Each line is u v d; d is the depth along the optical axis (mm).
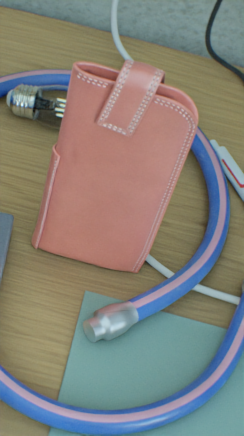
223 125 721
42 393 549
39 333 574
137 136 506
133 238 580
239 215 665
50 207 574
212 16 700
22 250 612
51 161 543
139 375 566
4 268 600
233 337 574
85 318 585
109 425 525
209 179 662
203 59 768
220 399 565
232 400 566
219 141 709
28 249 613
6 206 632
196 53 805
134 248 589
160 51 764
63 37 754
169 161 520
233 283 625
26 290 593
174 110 485
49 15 802
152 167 523
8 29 748
